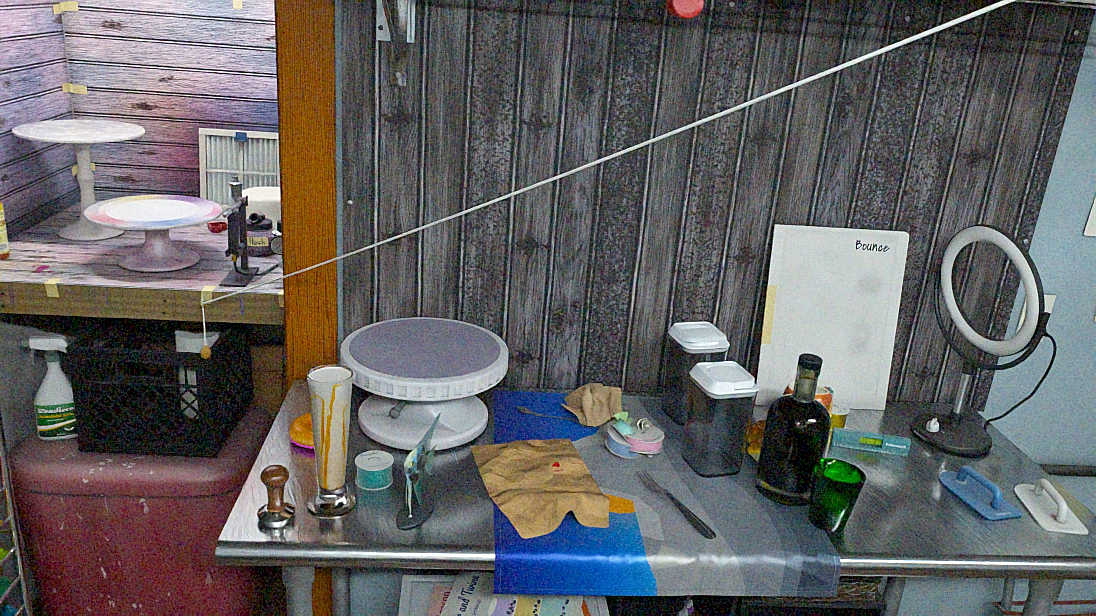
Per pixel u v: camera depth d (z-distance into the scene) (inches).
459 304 72.84
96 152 100.60
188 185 102.72
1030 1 67.06
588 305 73.70
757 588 55.14
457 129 67.74
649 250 72.44
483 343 67.07
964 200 72.99
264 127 101.01
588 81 67.18
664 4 65.65
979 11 28.74
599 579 53.99
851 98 69.25
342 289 71.75
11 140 86.02
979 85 69.62
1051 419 81.50
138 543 83.64
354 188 68.68
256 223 86.90
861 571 55.53
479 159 68.67
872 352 75.11
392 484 59.13
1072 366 79.65
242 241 81.99
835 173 71.33
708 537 55.77
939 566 55.97
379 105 66.62
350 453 62.48
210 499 82.90
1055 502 61.26
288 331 71.93
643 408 72.85
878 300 74.23
